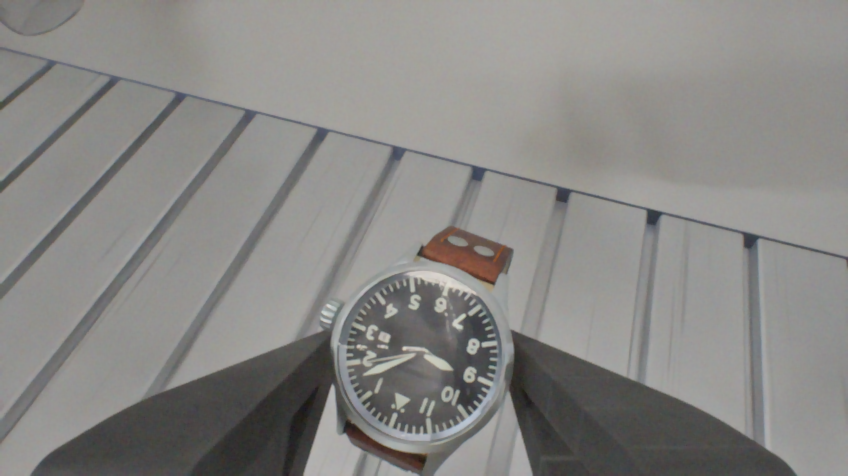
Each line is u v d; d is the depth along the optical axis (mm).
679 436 78
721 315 297
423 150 365
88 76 410
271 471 108
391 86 329
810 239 318
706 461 71
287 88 360
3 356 279
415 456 121
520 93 303
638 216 337
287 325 291
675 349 285
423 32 292
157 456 70
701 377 276
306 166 375
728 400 269
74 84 405
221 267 312
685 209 331
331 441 256
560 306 299
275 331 288
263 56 344
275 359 111
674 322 294
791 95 255
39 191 344
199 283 305
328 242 323
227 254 317
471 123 332
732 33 241
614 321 294
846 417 265
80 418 261
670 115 283
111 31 372
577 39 267
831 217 301
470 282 122
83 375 273
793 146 275
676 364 280
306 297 301
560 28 265
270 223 346
